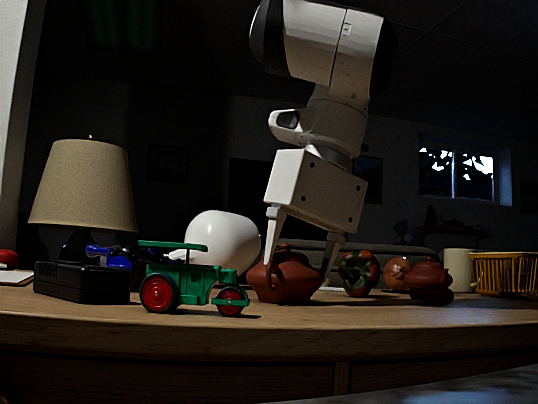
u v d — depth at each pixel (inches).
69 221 43.79
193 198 179.05
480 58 136.89
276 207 24.06
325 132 24.13
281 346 15.28
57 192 44.83
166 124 179.28
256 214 169.45
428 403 11.15
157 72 166.27
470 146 222.01
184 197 178.28
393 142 201.64
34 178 165.65
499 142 216.28
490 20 114.42
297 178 23.26
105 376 15.26
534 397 11.23
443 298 25.39
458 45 130.59
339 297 31.35
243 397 16.29
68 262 19.22
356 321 17.45
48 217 44.09
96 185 45.82
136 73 167.89
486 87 158.92
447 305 26.46
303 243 51.85
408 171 202.05
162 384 15.69
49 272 19.29
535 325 17.86
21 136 46.32
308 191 23.66
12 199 44.76
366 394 12.06
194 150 180.89
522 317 19.39
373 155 198.67
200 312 17.97
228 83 174.79
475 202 220.36
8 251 33.94
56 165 46.04
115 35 137.79
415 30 124.93
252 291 33.63
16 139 44.58
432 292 26.01
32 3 44.54
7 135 41.50
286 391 16.68
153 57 153.62
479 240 207.94
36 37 47.89
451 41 128.72
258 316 17.80
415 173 202.82
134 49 147.62
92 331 13.93
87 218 44.44
